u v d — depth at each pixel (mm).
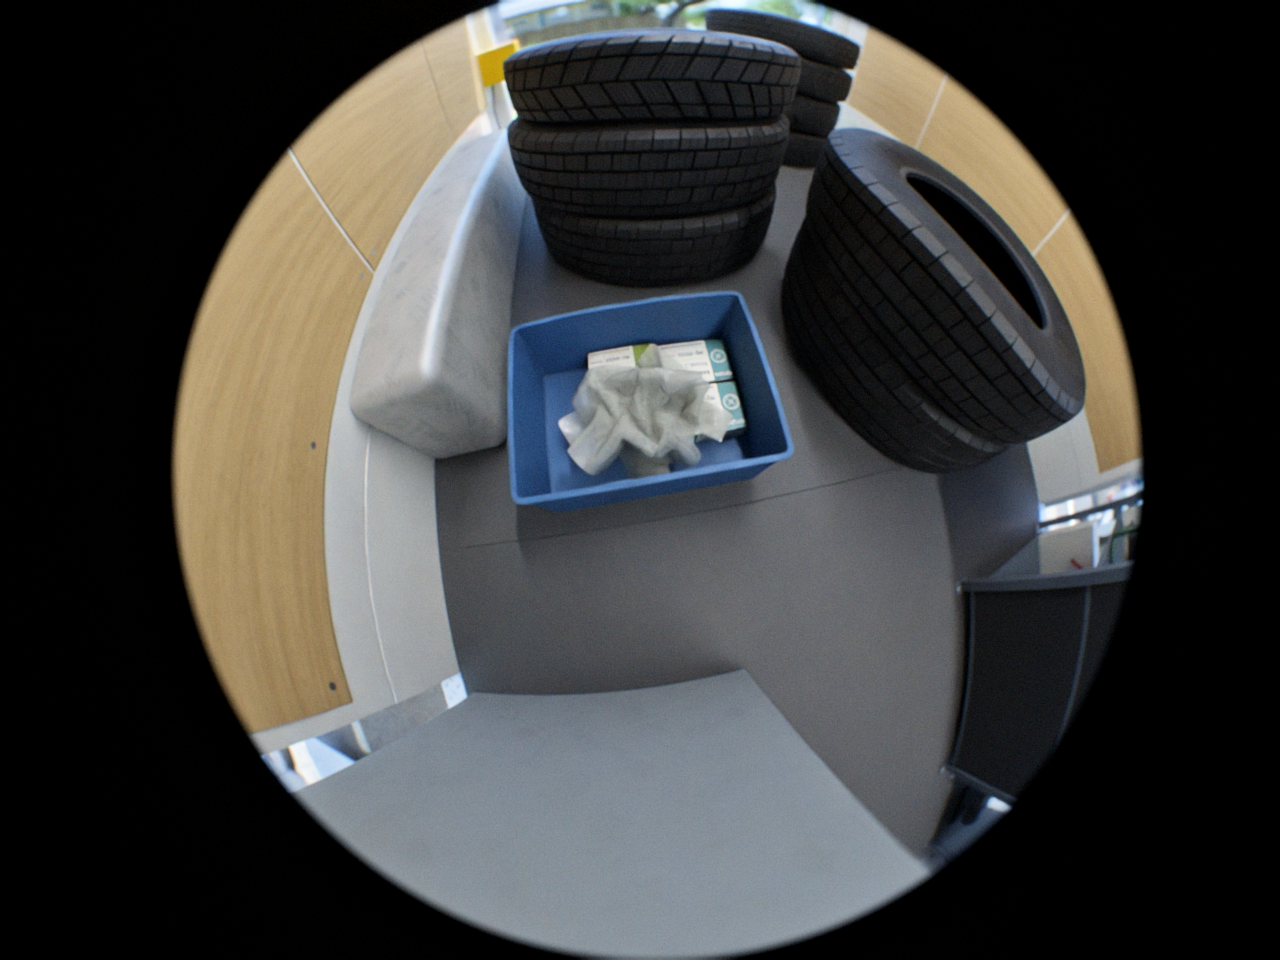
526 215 833
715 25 351
